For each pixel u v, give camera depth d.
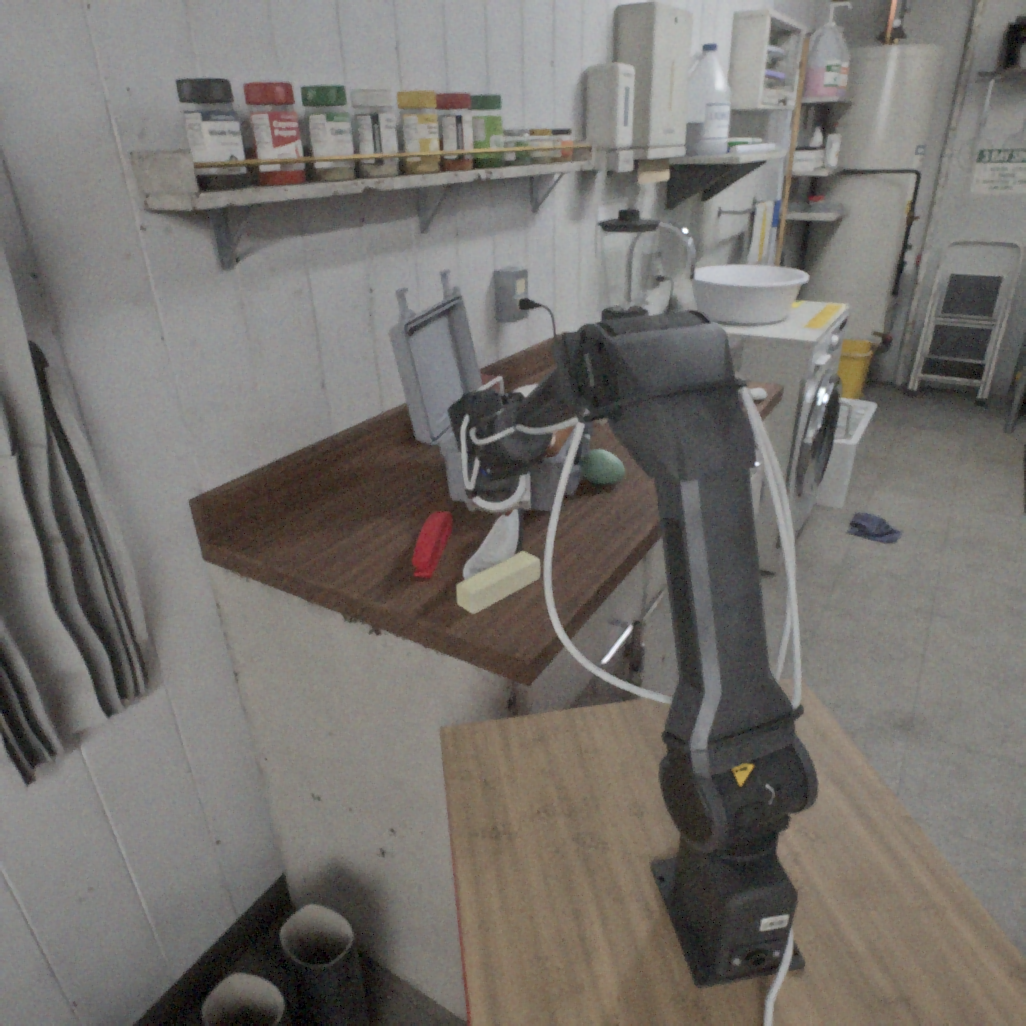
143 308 0.980
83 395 0.938
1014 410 3.709
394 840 1.188
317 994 1.080
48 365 0.858
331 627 1.038
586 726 0.704
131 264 0.953
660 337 0.446
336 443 1.314
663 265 2.519
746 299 2.366
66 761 1.028
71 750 1.031
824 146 3.895
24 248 0.844
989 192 3.959
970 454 3.543
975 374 4.334
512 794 0.633
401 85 1.292
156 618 1.102
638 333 0.449
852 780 0.637
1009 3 3.626
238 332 1.116
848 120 3.707
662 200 2.389
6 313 0.765
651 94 1.899
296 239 1.170
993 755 1.845
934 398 4.290
